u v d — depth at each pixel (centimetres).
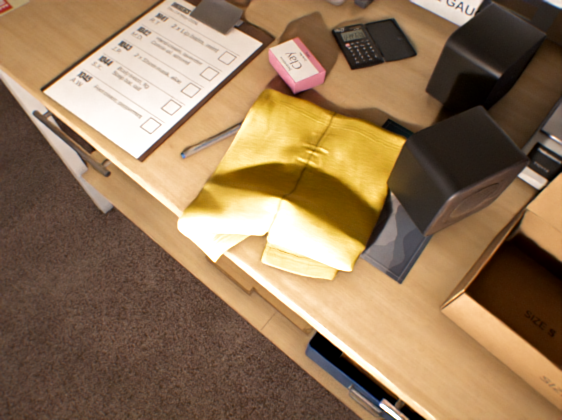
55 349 134.5
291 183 60.5
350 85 70.8
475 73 59.1
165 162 63.1
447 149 49.6
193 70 71.2
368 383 105.6
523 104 69.9
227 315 140.8
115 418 126.0
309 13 78.7
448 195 47.9
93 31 75.4
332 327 52.7
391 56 73.9
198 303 142.4
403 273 55.9
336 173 61.3
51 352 134.0
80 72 70.4
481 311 46.8
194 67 71.5
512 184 62.7
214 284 119.7
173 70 71.1
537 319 53.4
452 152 49.5
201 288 144.7
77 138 171.8
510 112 69.0
